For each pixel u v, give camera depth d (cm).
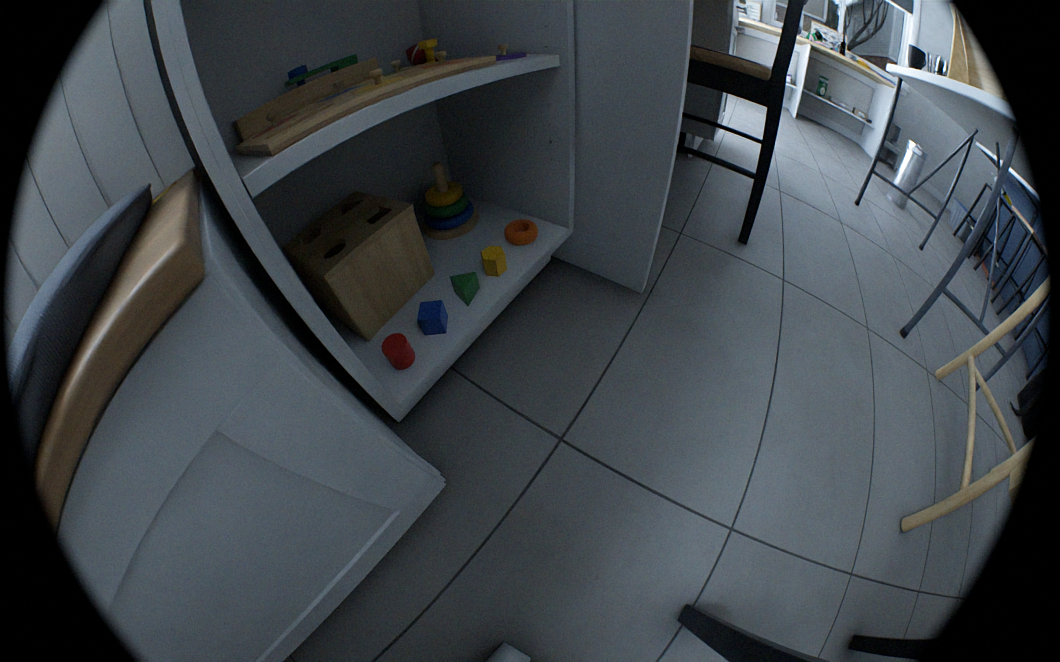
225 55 19.5
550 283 66.5
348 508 21.4
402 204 42.9
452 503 39.7
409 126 53.2
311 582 19.0
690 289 62.9
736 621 22.9
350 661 21.4
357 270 38.5
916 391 35.7
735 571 28.2
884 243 72.8
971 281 52.9
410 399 39.5
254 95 26.9
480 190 66.2
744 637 13.0
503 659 20.9
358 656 22.3
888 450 31.0
